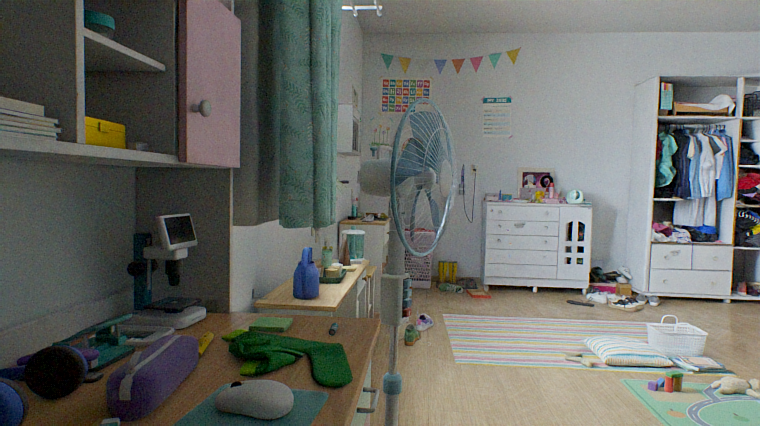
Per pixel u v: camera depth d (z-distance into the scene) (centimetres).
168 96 92.1
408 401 247.7
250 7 141.7
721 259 481.5
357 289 288.0
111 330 93.0
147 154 83.7
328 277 250.4
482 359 308.9
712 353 332.3
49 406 69.6
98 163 101.6
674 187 500.2
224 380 80.1
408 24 516.1
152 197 120.8
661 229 484.3
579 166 536.6
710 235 503.2
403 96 549.3
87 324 102.3
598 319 412.6
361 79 547.8
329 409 70.7
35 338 88.5
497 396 256.0
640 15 473.7
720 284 482.6
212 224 119.8
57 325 93.8
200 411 68.6
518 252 507.3
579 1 442.0
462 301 465.9
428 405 243.7
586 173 536.3
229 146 112.9
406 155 552.9
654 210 529.4
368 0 451.3
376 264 418.2
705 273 483.3
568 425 226.4
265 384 68.7
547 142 538.2
